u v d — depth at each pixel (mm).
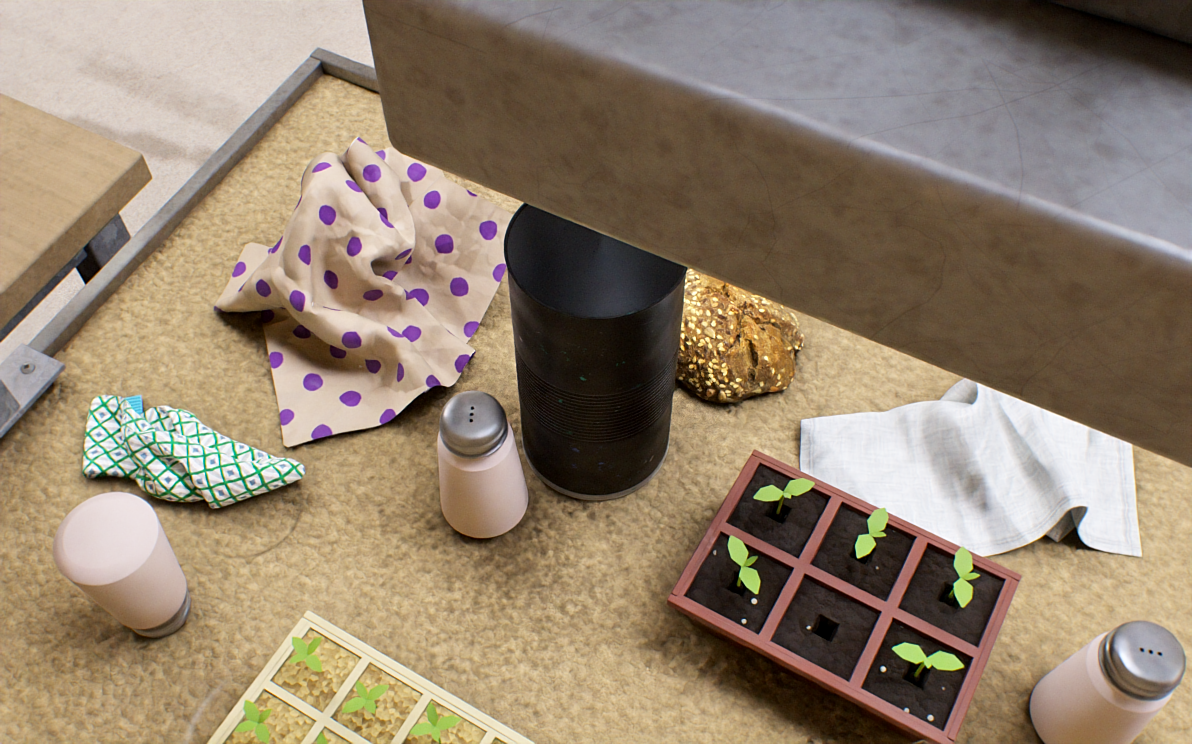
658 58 177
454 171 216
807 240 184
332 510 771
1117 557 747
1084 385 178
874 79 174
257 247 890
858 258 181
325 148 956
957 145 166
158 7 2269
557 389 672
